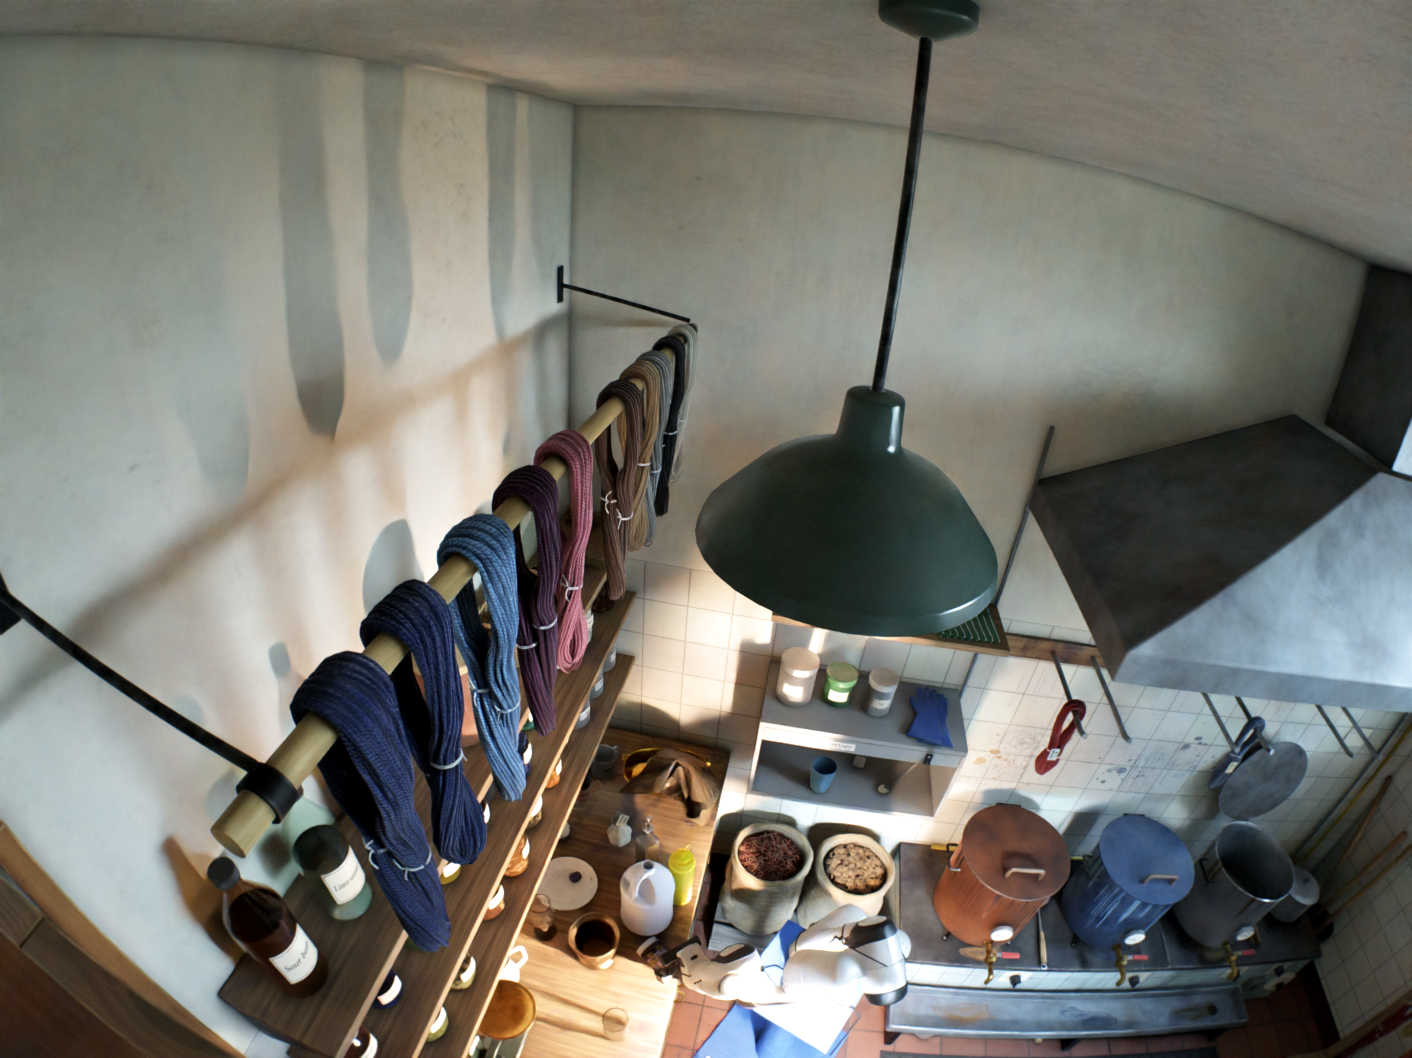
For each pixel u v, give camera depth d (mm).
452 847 722
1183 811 2248
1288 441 1379
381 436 1053
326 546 950
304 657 922
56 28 316
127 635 585
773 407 1820
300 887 892
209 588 713
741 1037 2172
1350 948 1848
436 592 595
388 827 536
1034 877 1937
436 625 581
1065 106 757
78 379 482
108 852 543
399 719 524
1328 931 2003
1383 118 316
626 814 2181
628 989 1624
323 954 800
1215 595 1093
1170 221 1344
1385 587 1039
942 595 591
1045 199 1405
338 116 757
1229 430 1549
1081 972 2011
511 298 1435
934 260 1543
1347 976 1792
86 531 520
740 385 1809
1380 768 1908
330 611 979
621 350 1825
